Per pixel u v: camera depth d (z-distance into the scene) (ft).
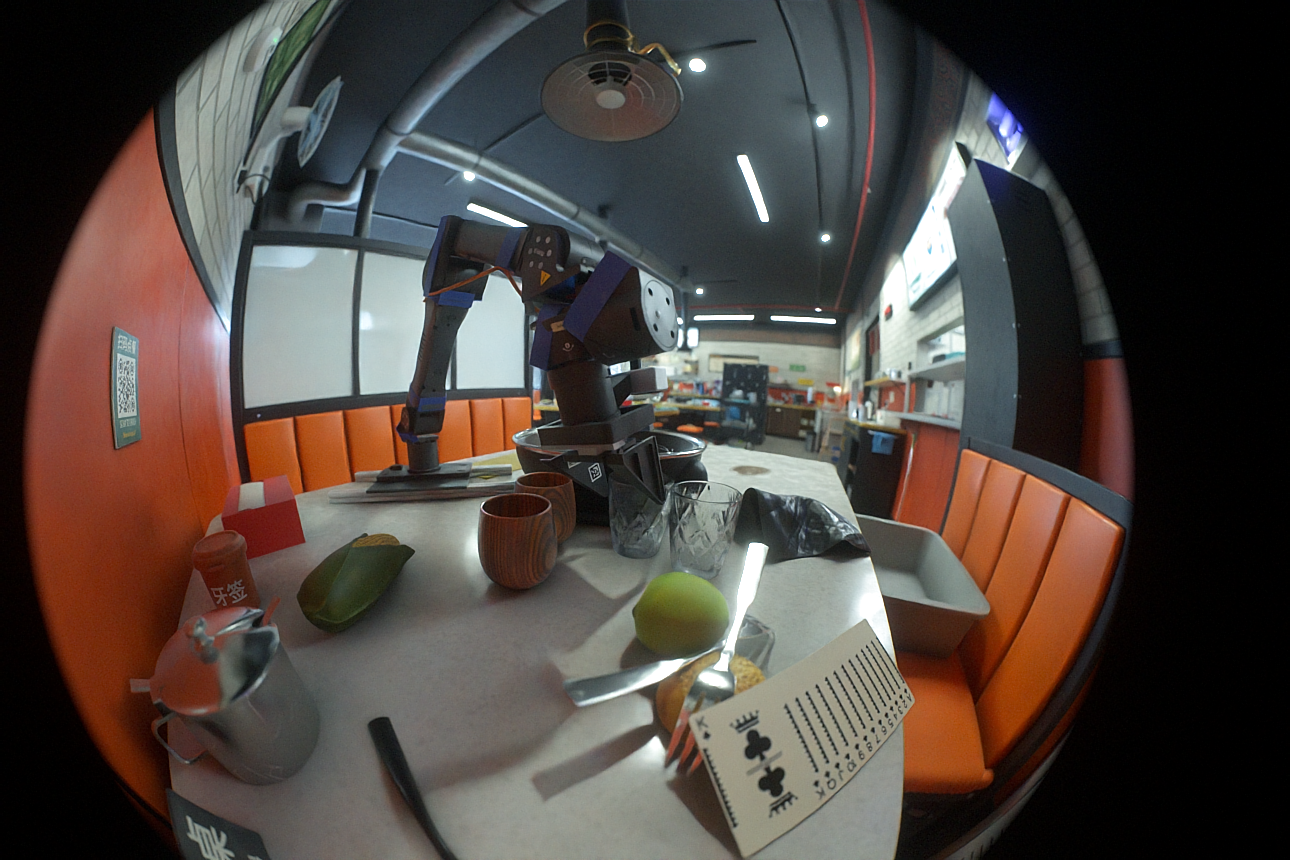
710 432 21.449
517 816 0.332
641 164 6.685
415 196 7.630
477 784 0.383
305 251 2.358
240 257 1.724
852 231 7.129
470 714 0.536
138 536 0.388
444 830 0.282
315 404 2.911
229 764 0.175
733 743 0.388
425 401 1.685
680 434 2.098
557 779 0.410
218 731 0.178
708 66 2.734
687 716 0.462
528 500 1.105
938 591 1.609
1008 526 0.933
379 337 3.417
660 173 7.025
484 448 4.848
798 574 1.031
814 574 1.017
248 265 1.856
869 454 6.889
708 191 7.567
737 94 3.313
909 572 2.219
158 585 0.452
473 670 0.659
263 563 0.913
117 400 0.282
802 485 2.176
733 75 2.795
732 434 20.525
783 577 1.025
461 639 0.758
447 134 4.995
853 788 0.263
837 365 21.039
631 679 0.502
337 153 4.365
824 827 0.216
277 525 1.025
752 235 9.892
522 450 1.635
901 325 6.213
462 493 1.835
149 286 0.365
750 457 3.169
